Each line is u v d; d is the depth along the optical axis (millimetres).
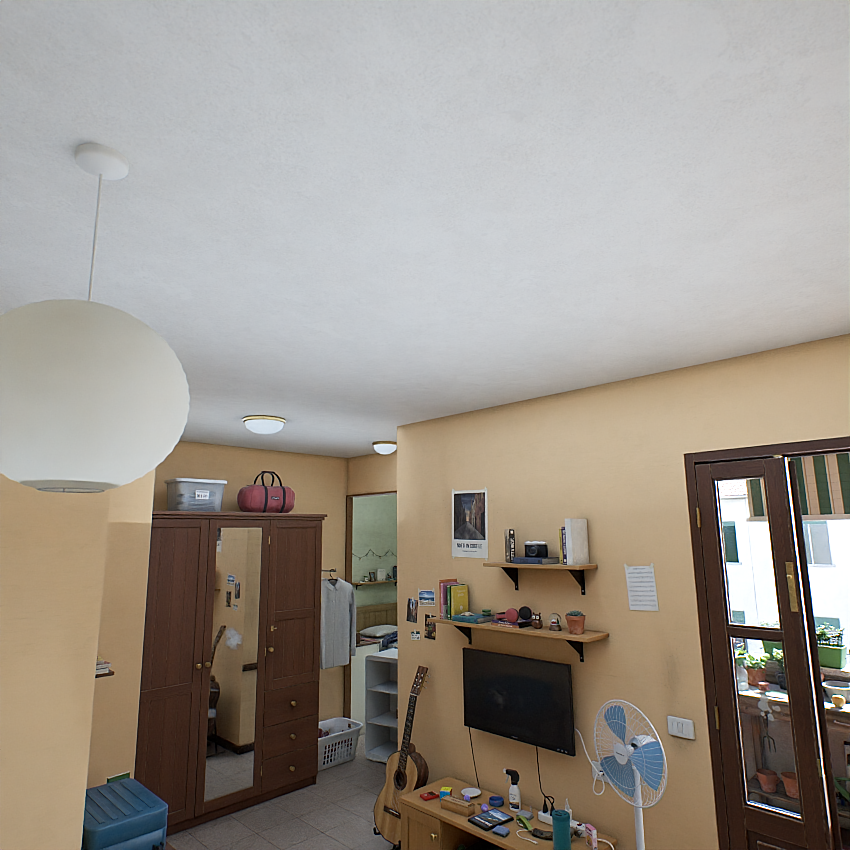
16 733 2343
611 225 1556
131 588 3634
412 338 2425
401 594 4114
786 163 1303
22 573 2427
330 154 1253
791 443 2534
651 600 2876
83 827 2642
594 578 3103
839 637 4131
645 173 1333
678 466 2860
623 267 1802
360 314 2157
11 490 2438
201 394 3323
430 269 1800
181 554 4191
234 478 5167
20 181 1334
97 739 3400
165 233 1569
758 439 2624
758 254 1728
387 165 1293
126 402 1042
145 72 1027
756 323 2300
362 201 1430
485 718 3371
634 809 2557
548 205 1457
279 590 4691
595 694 3025
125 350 1056
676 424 2891
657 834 2733
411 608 4029
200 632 4205
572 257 1733
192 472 4912
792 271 1844
